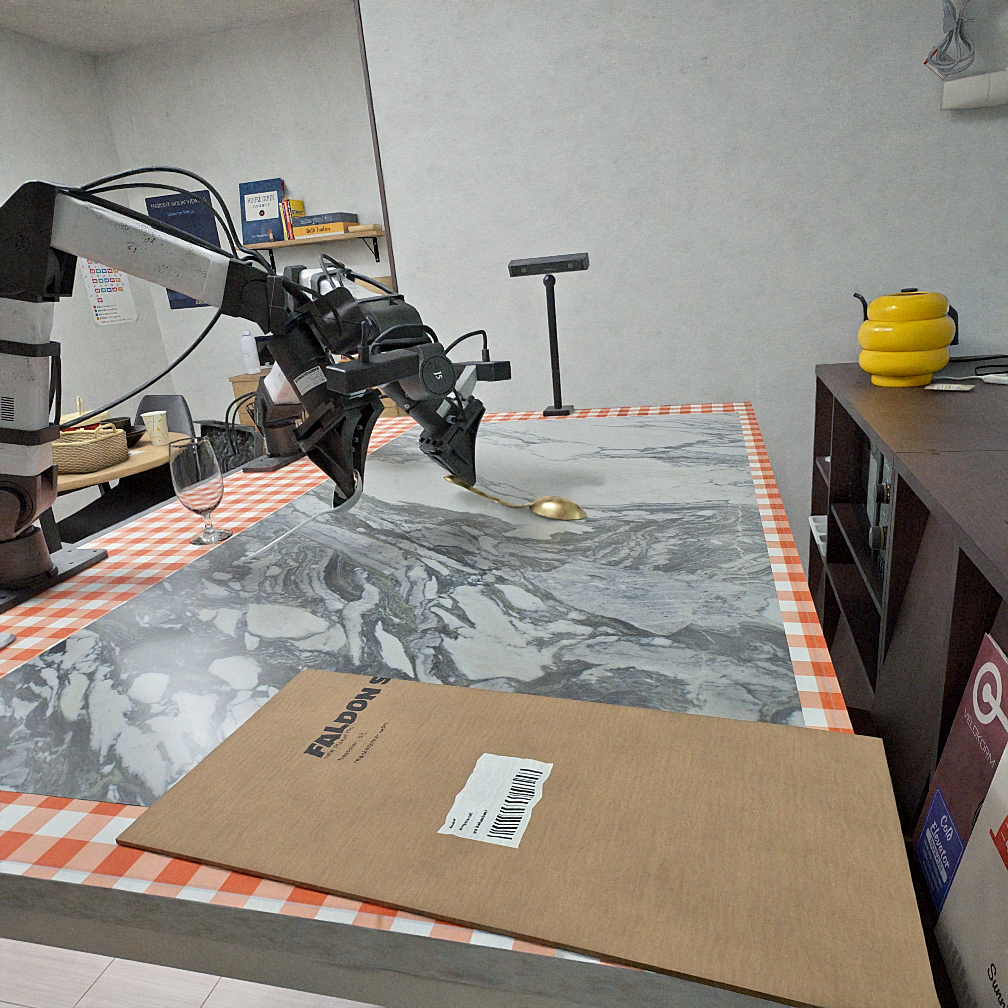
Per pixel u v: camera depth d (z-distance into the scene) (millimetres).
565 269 1507
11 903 451
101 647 718
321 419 861
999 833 716
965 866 772
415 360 859
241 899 405
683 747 485
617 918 365
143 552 980
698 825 418
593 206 1926
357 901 396
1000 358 1739
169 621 760
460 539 913
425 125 1968
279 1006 1299
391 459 1352
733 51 1737
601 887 384
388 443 1487
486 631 674
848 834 403
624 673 584
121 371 3892
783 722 507
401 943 377
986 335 1794
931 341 1465
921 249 1770
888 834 401
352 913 388
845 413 1640
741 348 1947
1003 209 1704
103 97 3797
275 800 472
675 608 683
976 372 1584
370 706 566
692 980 335
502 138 1929
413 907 383
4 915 475
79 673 671
